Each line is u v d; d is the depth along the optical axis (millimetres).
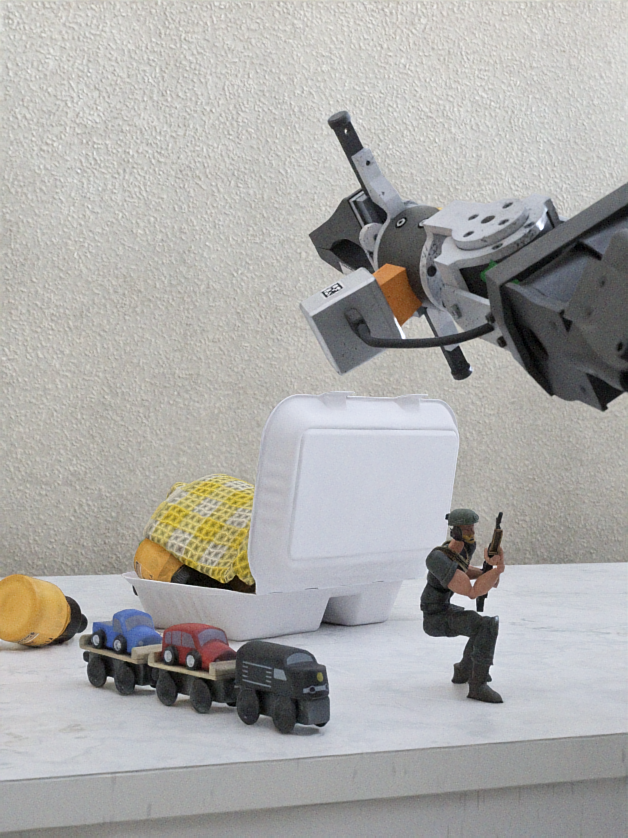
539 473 1969
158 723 852
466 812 822
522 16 1953
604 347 613
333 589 1228
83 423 1717
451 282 758
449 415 1269
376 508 1194
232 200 1790
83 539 1718
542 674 1043
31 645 1116
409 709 907
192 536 1193
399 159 1881
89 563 1721
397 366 1882
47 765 745
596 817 855
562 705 929
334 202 1845
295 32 1822
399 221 829
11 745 788
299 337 1827
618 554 2021
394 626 1274
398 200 837
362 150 833
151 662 913
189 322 1769
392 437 1194
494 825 829
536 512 1967
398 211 838
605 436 2011
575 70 1988
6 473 1681
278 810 779
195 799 751
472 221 766
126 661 937
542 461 1970
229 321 1789
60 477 1706
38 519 1696
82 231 1715
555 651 1150
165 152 1755
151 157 1748
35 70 1692
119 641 941
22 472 1688
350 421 1159
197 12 1770
